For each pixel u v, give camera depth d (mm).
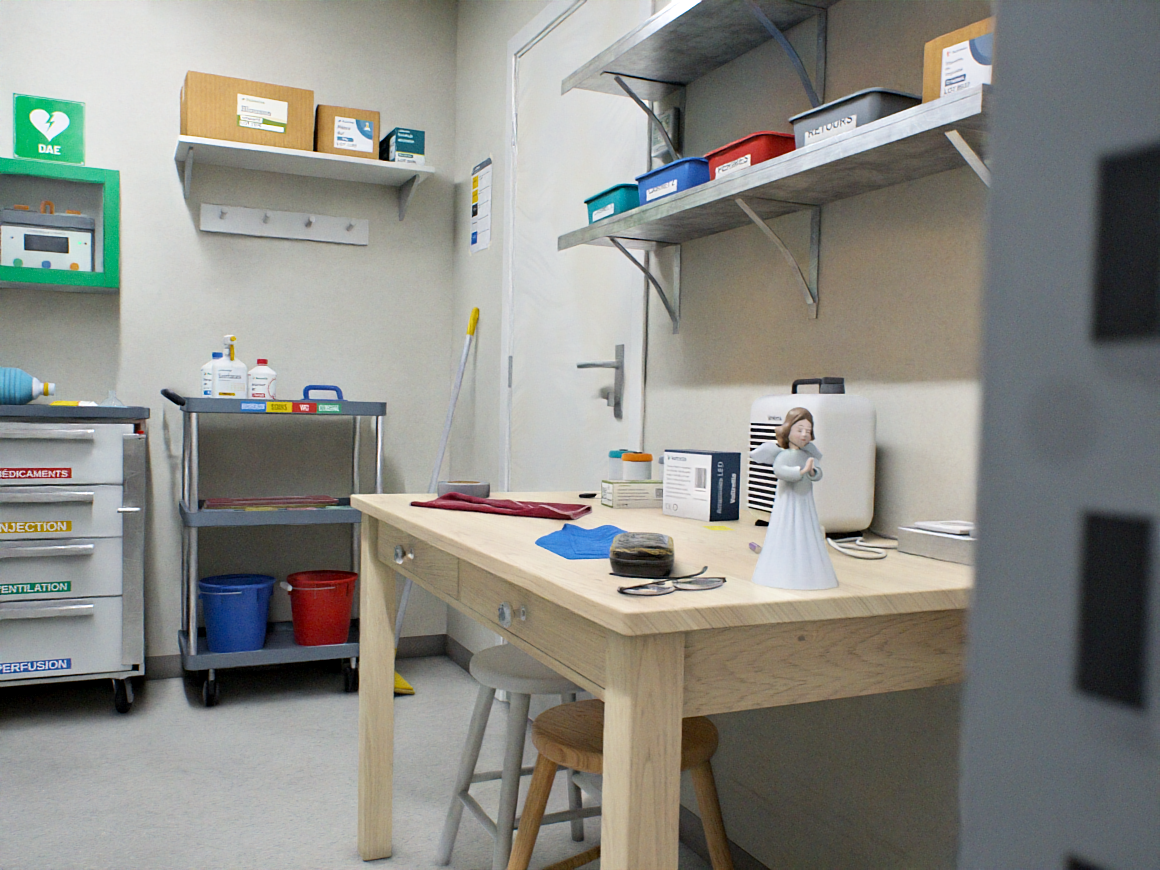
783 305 1859
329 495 3552
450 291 3703
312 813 2288
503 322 3173
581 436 2666
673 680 1003
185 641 3282
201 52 3305
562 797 2417
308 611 3231
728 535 1554
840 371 1711
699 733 1531
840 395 1543
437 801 2374
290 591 3266
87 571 2834
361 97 3532
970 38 1214
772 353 1889
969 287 1452
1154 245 101
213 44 3320
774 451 1133
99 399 3228
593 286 2602
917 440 1545
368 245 3567
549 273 2868
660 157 2266
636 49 1962
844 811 1697
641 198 1948
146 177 3254
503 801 1808
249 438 3429
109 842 2114
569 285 2741
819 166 1479
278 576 3492
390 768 2069
